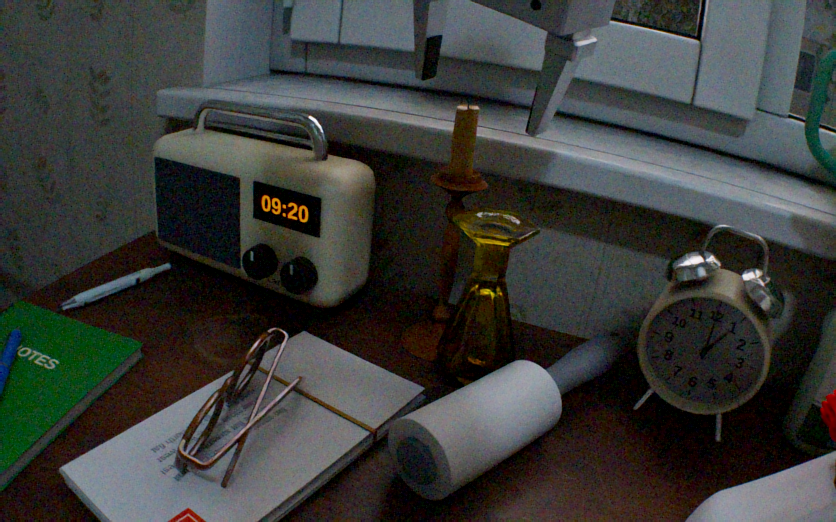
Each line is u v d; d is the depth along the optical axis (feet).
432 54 1.298
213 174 1.608
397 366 1.513
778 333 1.557
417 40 1.276
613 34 1.725
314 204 1.490
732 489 0.866
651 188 1.435
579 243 1.689
